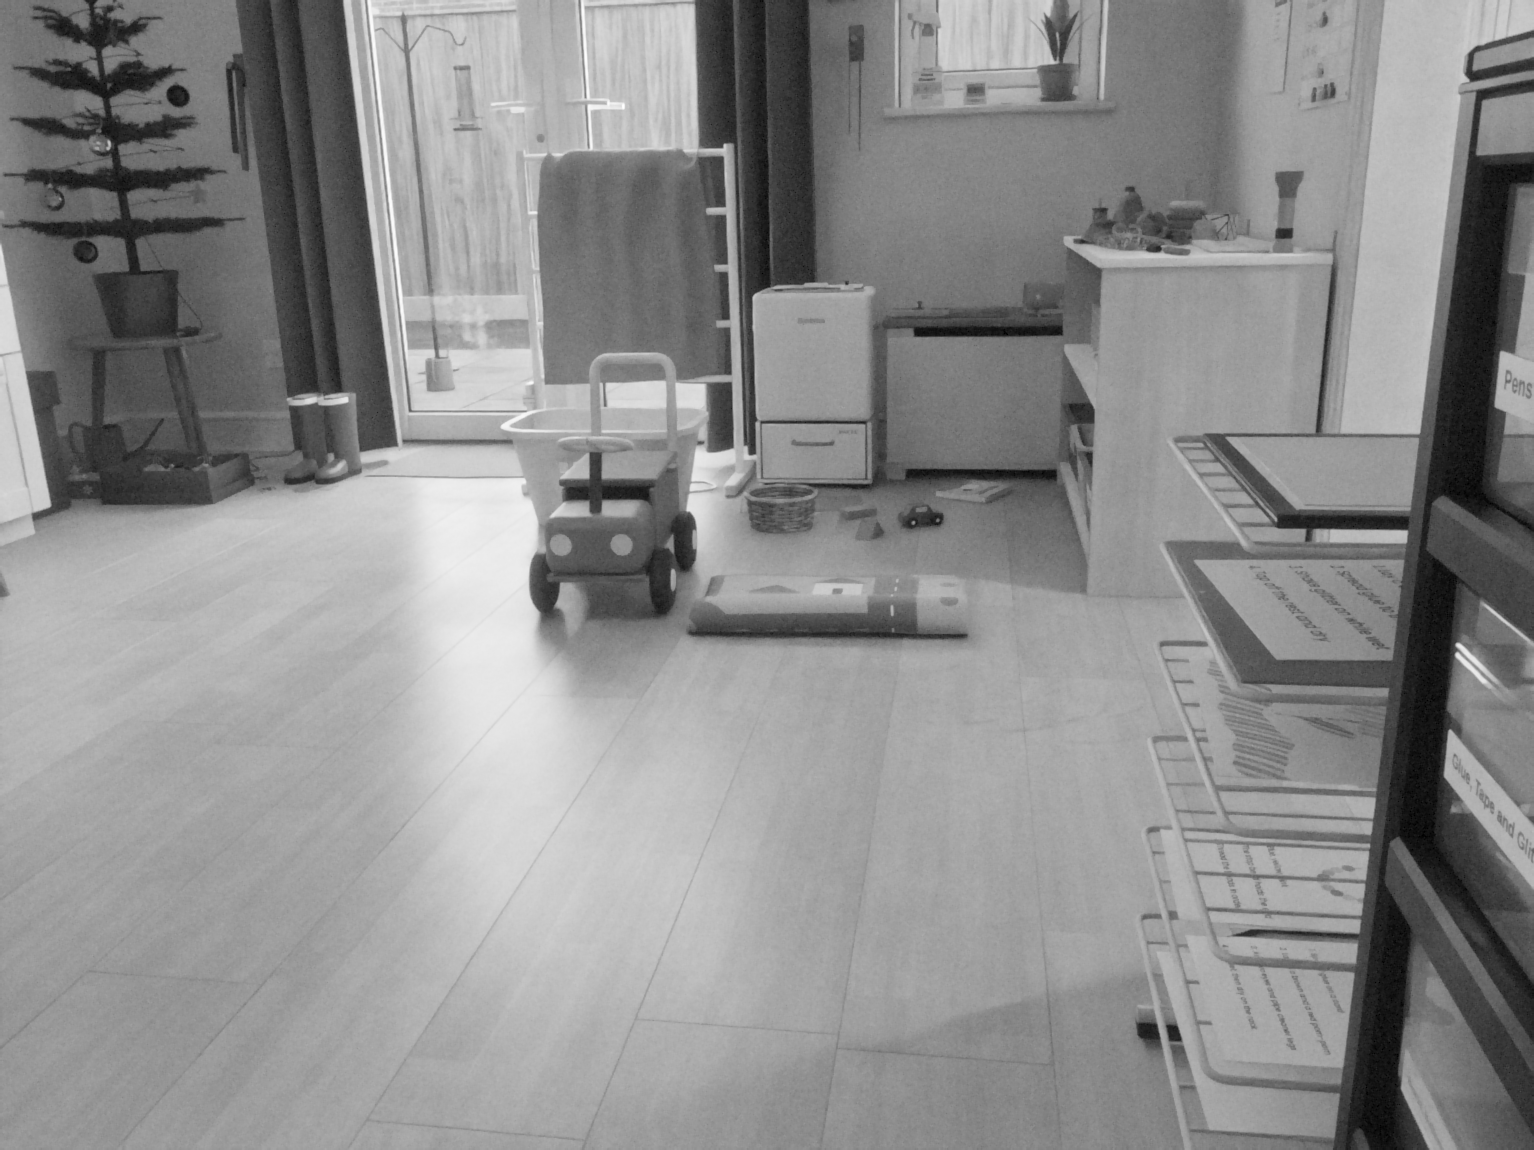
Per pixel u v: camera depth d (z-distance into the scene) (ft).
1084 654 6.865
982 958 4.193
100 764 5.828
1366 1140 2.205
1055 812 5.152
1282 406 7.339
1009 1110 3.502
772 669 6.768
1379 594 2.839
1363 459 2.790
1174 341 7.327
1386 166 6.768
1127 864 4.746
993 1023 3.867
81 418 12.635
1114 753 5.669
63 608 8.116
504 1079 3.678
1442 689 2.005
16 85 11.695
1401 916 2.124
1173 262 7.194
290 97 11.453
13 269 11.702
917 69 11.247
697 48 10.818
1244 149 9.898
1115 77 10.973
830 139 11.475
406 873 4.816
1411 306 6.946
